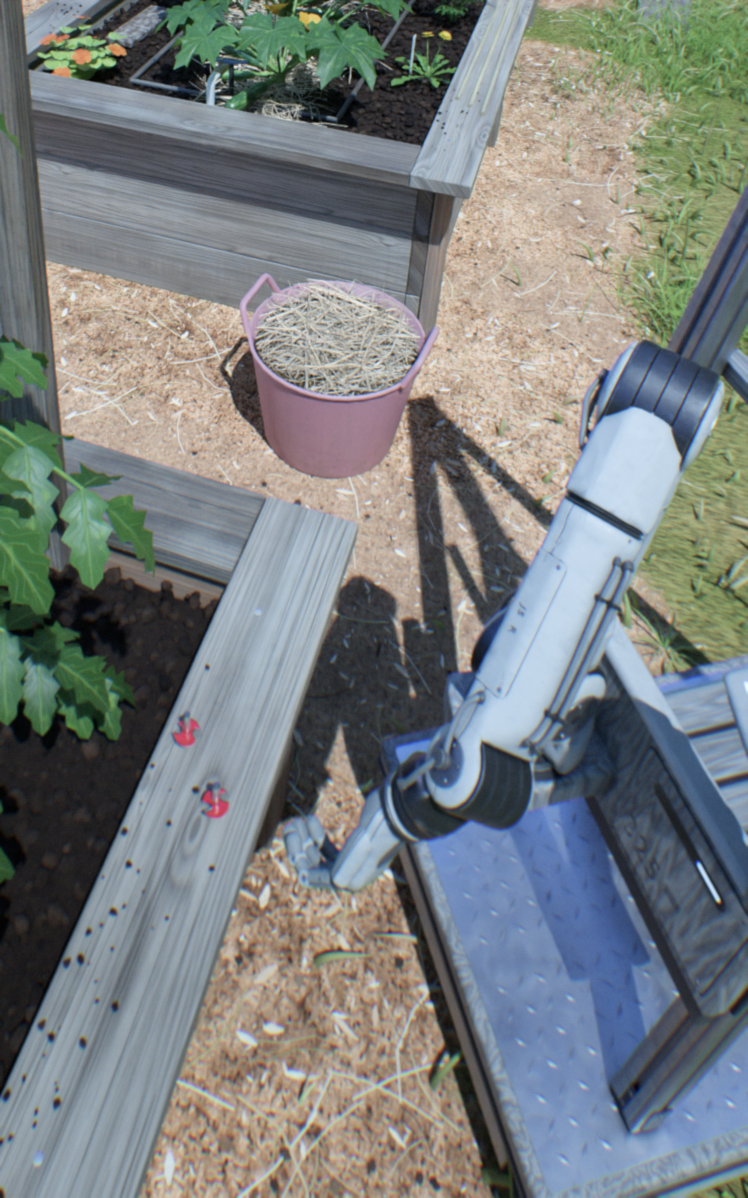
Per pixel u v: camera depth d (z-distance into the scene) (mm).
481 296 2886
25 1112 902
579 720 1168
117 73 2933
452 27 3314
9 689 987
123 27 3156
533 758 911
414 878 1510
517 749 899
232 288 2776
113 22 3259
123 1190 861
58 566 1480
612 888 1443
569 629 901
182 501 1492
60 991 979
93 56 2781
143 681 1353
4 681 989
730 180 3483
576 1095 1246
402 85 2928
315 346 2232
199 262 2773
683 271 2853
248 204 2626
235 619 1329
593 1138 1212
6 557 707
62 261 2945
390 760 1588
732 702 894
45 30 2944
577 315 2826
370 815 953
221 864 1079
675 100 3987
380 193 2476
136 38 3089
